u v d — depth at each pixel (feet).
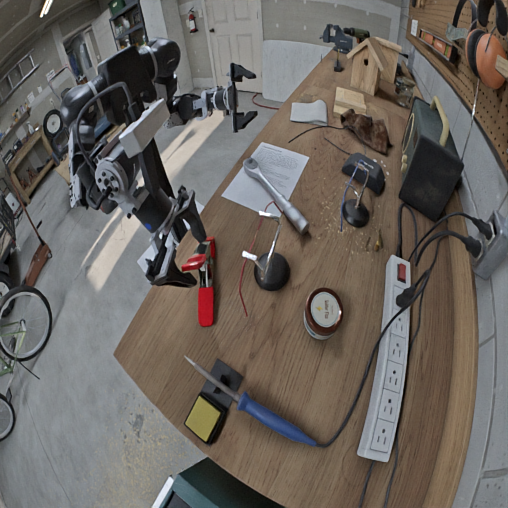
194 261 1.102
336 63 3.488
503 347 0.421
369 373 0.971
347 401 0.923
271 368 1.077
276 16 6.786
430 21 1.548
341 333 1.115
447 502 0.303
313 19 6.169
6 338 4.271
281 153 2.003
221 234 1.576
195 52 9.820
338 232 1.466
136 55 1.377
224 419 0.964
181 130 8.809
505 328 0.443
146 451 3.034
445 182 1.138
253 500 1.015
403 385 0.806
